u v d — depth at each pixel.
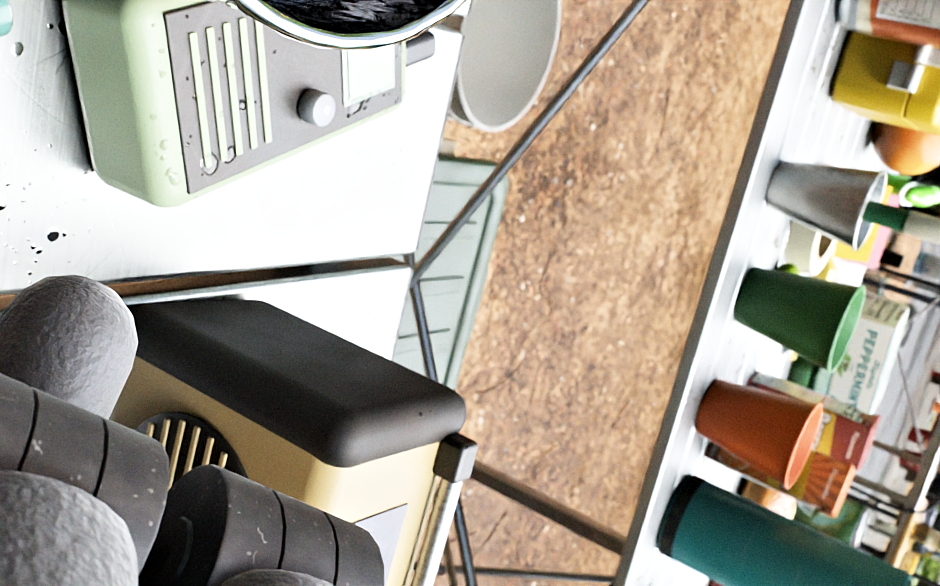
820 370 1.065
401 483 0.282
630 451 3.137
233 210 0.323
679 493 0.840
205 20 0.244
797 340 0.775
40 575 0.082
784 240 0.875
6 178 0.252
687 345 0.770
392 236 0.404
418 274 0.930
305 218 0.355
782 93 0.719
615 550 1.460
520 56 1.423
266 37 0.263
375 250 0.397
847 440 0.888
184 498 0.117
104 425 0.105
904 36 0.739
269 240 0.343
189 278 0.332
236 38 0.255
